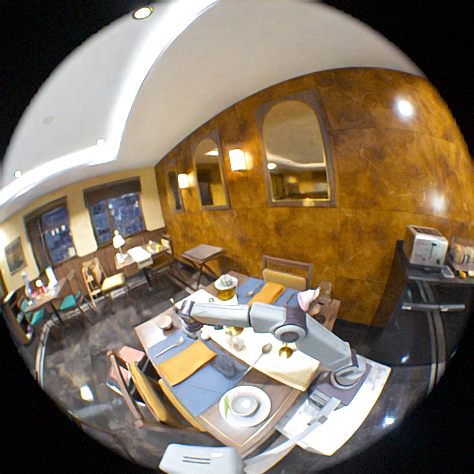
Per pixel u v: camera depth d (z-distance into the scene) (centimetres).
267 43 38.9
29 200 73.7
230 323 29.1
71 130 67.2
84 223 202.5
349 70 42.7
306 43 31.7
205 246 210.3
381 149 61.0
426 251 35.9
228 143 150.1
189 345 60.2
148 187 306.1
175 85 75.3
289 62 57.1
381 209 75.8
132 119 100.7
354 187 86.5
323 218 111.4
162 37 26.0
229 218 185.9
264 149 123.9
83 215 199.0
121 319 163.7
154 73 52.2
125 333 138.6
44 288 85.8
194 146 185.9
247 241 177.4
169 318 75.2
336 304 69.3
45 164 71.7
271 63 61.0
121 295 226.5
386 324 54.6
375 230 83.0
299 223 127.8
